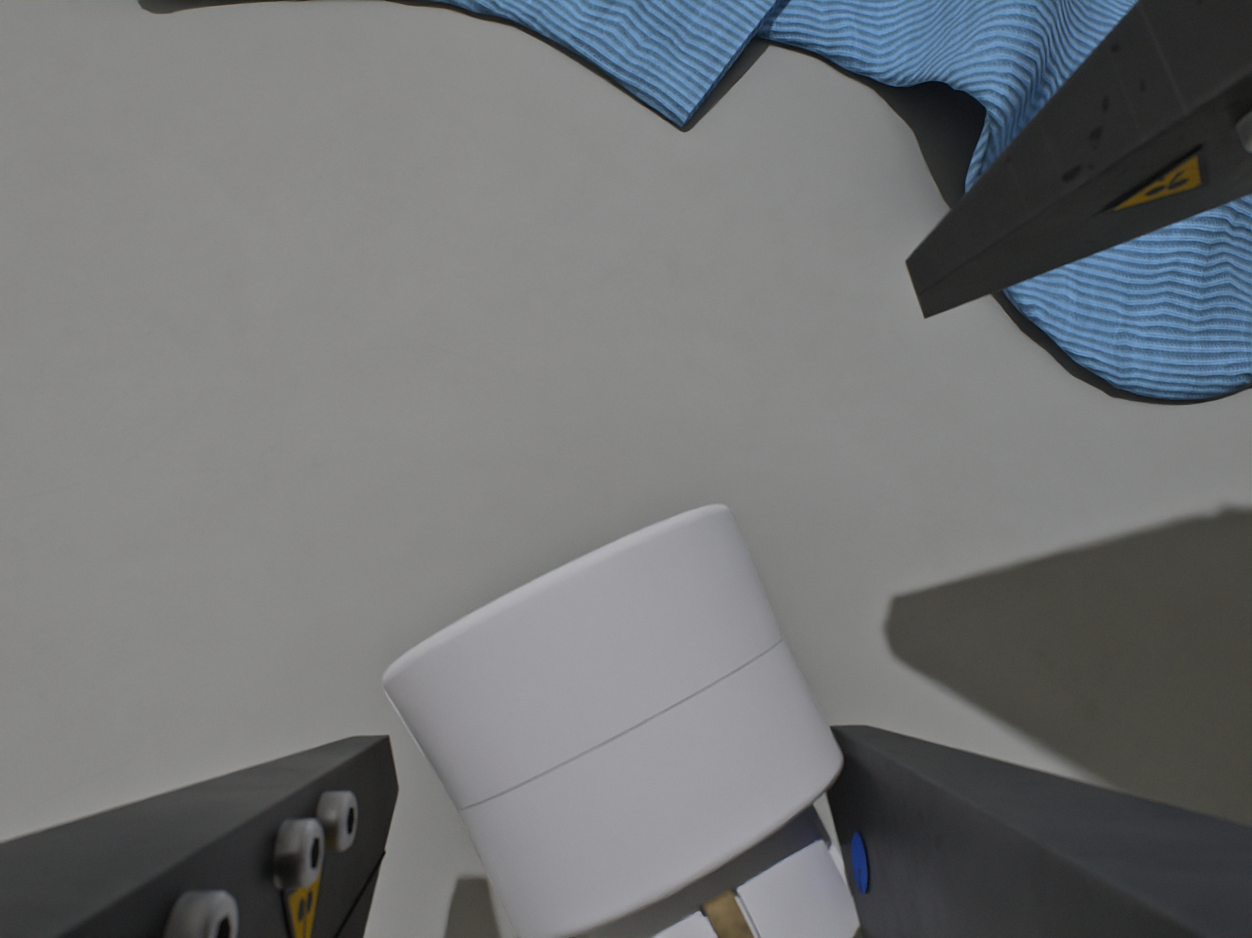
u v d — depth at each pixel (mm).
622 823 103
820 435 192
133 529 176
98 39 198
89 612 172
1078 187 98
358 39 203
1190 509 196
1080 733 183
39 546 174
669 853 102
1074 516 193
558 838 104
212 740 169
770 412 193
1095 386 200
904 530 189
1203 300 198
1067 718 184
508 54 206
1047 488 194
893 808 102
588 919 103
